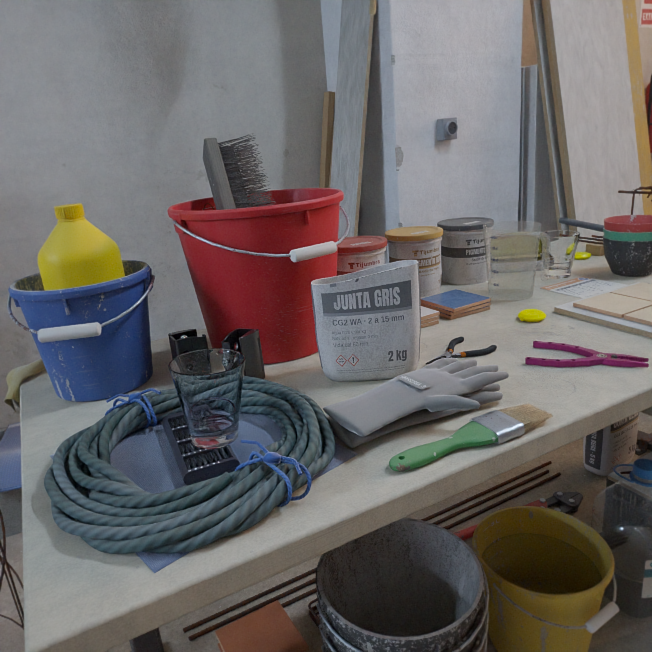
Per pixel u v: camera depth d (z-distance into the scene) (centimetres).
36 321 81.3
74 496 58.2
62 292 77.7
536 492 167.1
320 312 81.6
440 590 107.5
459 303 109.8
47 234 190.8
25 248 188.7
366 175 214.3
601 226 157.5
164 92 197.3
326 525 54.0
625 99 222.8
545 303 112.9
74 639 44.4
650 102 304.0
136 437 73.9
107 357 84.1
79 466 64.0
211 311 93.9
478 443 63.8
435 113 198.2
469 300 111.1
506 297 119.0
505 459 64.1
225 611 133.5
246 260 86.5
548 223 234.4
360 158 195.2
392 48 184.4
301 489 59.8
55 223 191.1
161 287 213.3
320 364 92.5
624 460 173.2
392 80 187.5
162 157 202.2
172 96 198.9
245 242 85.2
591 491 165.4
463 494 169.3
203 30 198.5
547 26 207.0
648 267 123.2
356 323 80.9
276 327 91.6
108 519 53.8
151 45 191.8
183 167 206.5
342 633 89.4
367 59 187.5
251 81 210.6
